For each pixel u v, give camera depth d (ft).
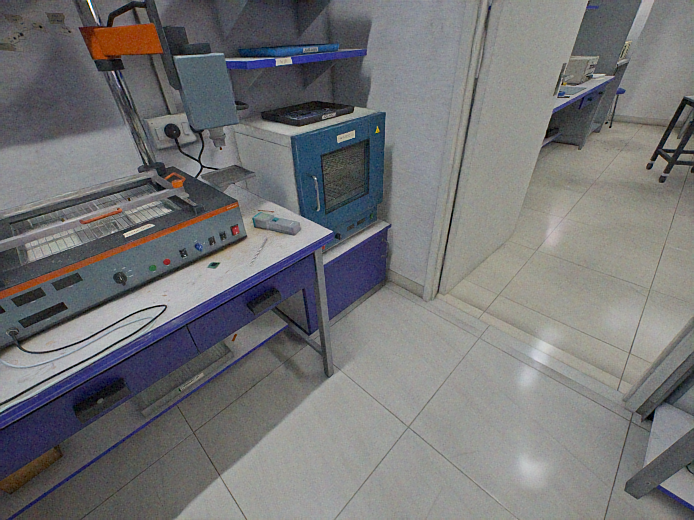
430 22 3.726
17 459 2.048
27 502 3.099
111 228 2.804
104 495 3.573
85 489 3.630
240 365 4.913
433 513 3.307
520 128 5.172
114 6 3.036
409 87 4.269
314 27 4.579
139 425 3.674
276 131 3.591
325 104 4.542
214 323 2.756
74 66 3.003
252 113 4.423
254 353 5.087
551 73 5.127
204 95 2.677
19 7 2.639
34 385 1.875
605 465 3.591
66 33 2.882
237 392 4.541
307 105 4.591
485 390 4.392
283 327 4.810
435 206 4.824
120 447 3.992
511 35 3.807
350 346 5.113
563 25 4.698
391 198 5.380
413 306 5.784
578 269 6.428
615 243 7.108
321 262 3.463
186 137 3.838
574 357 4.759
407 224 5.387
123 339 2.139
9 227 2.658
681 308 5.451
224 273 2.712
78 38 2.950
